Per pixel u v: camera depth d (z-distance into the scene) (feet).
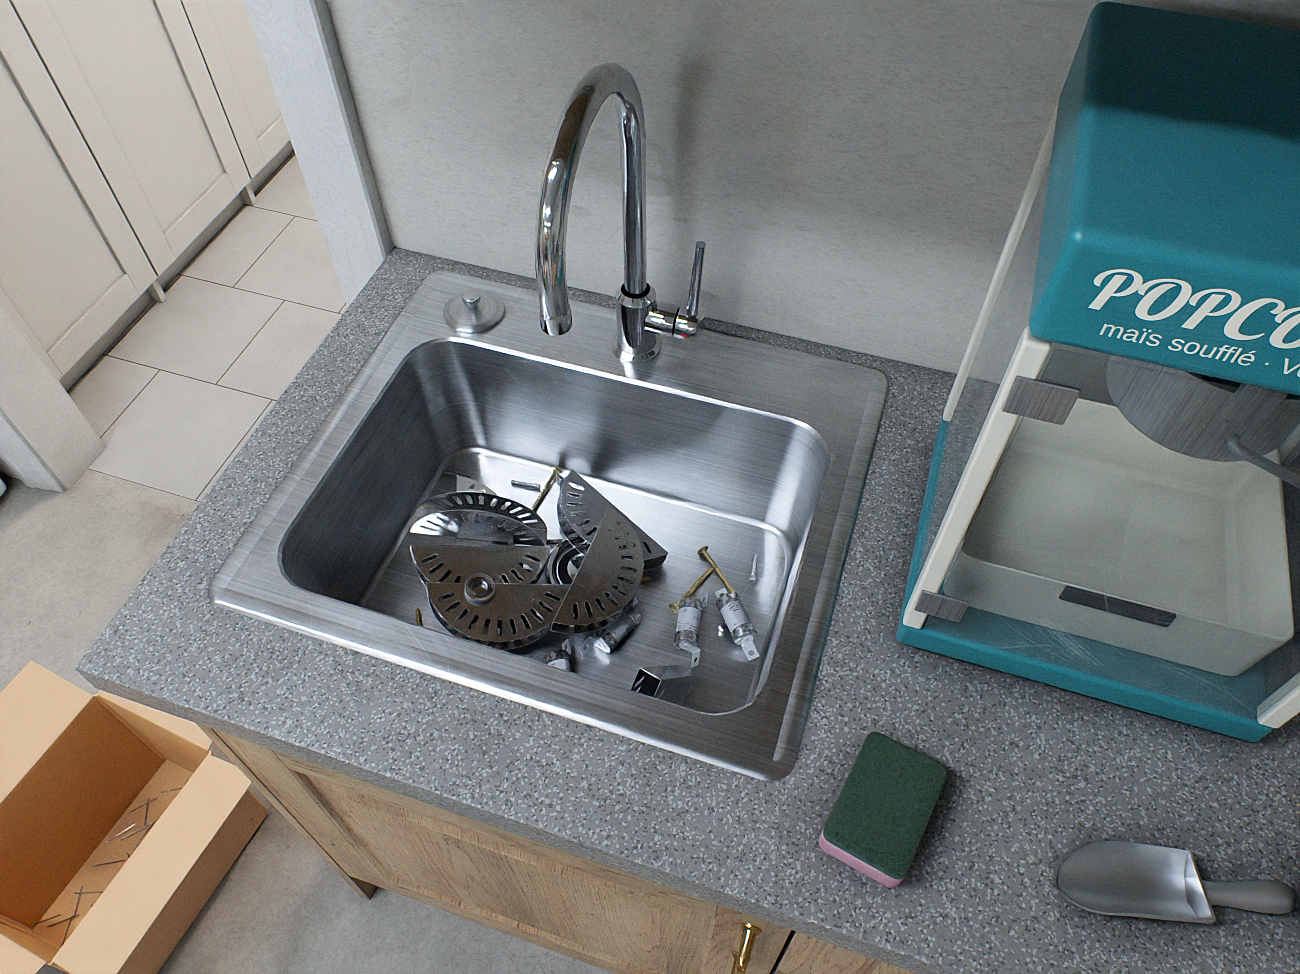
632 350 3.326
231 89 7.960
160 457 6.938
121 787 5.292
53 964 4.139
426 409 3.585
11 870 4.741
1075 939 2.242
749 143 2.902
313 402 3.258
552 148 2.232
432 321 3.484
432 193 3.475
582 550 3.449
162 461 6.915
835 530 2.927
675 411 3.345
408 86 3.143
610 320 3.486
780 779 2.472
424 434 3.621
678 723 2.556
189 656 2.686
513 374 3.474
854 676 2.646
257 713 2.583
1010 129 2.612
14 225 6.384
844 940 2.296
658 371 3.332
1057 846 2.370
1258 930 2.254
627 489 3.726
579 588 3.204
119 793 5.294
